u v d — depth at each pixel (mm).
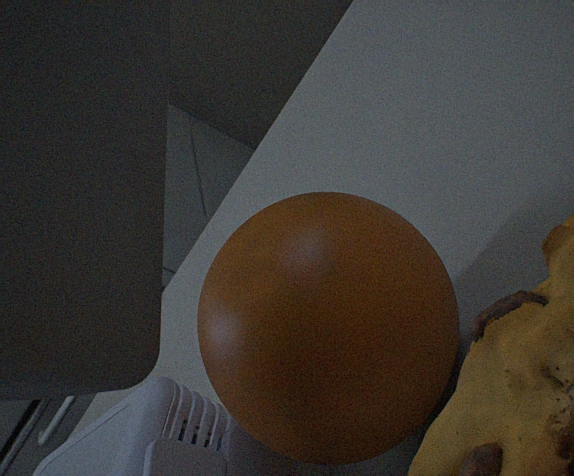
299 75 2458
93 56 111
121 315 114
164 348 396
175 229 1822
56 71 104
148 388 244
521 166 245
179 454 227
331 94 365
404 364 207
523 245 230
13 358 94
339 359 203
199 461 228
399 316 206
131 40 123
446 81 296
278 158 381
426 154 287
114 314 112
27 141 98
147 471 222
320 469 252
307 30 2417
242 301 209
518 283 226
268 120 2493
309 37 2424
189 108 2460
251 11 2386
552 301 149
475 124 271
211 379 220
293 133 380
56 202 101
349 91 352
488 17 291
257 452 241
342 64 368
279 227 214
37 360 97
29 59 100
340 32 384
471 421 151
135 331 119
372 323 204
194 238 1835
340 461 218
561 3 261
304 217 214
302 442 211
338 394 205
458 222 257
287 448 215
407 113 308
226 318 210
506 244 236
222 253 221
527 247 229
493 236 242
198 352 365
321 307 203
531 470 135
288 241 210
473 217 253
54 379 103
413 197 282
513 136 253
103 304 109
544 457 134
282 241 211
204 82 2439
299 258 207
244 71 2439
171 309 408
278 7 2389
